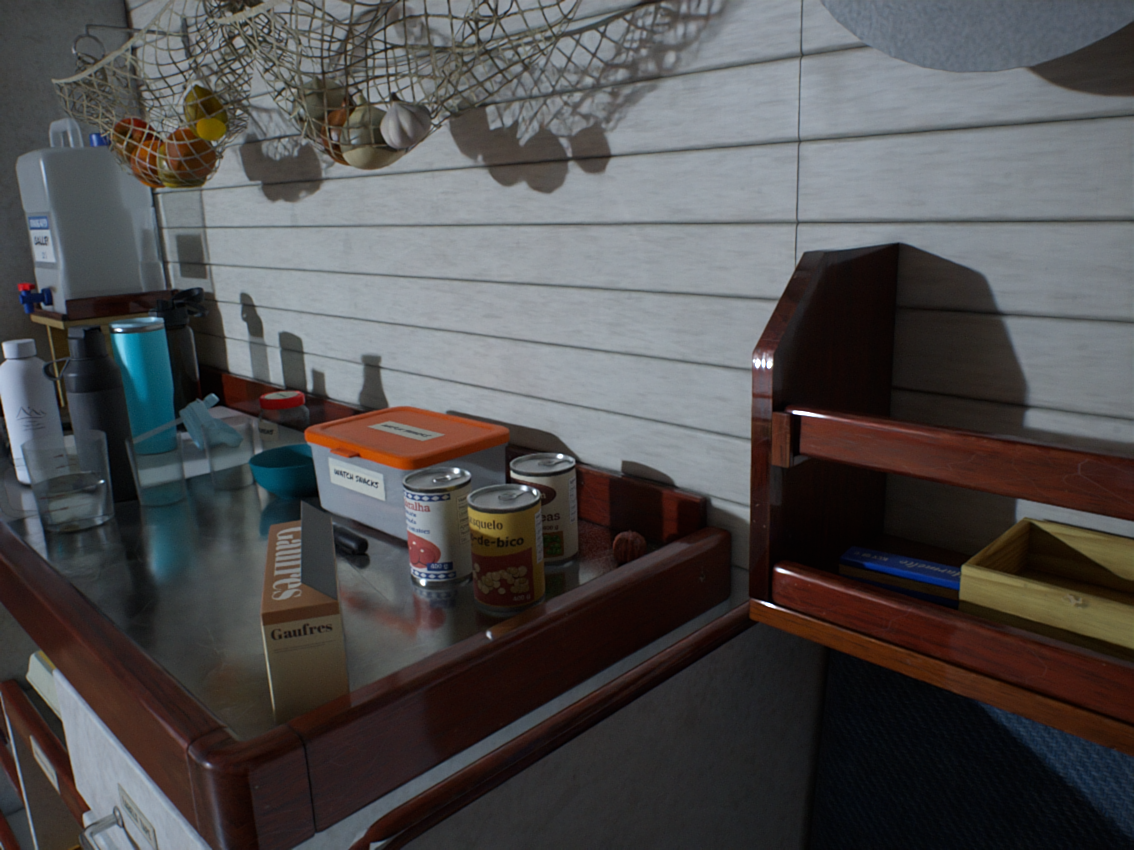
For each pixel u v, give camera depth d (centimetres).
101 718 77.6
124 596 94.4
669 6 88.5
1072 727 54.6
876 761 79.5
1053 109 66.1
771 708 78.2
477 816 53.9
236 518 117.0
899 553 78.1
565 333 108.9
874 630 63.3
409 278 130.6
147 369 145.1
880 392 78.1
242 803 59.3
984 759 72.6
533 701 77.3
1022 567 71.3
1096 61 63.5
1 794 184.6
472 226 117.8
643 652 88.3
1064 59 64.9
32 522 118.4
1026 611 60.7
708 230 90.6
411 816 50.5
